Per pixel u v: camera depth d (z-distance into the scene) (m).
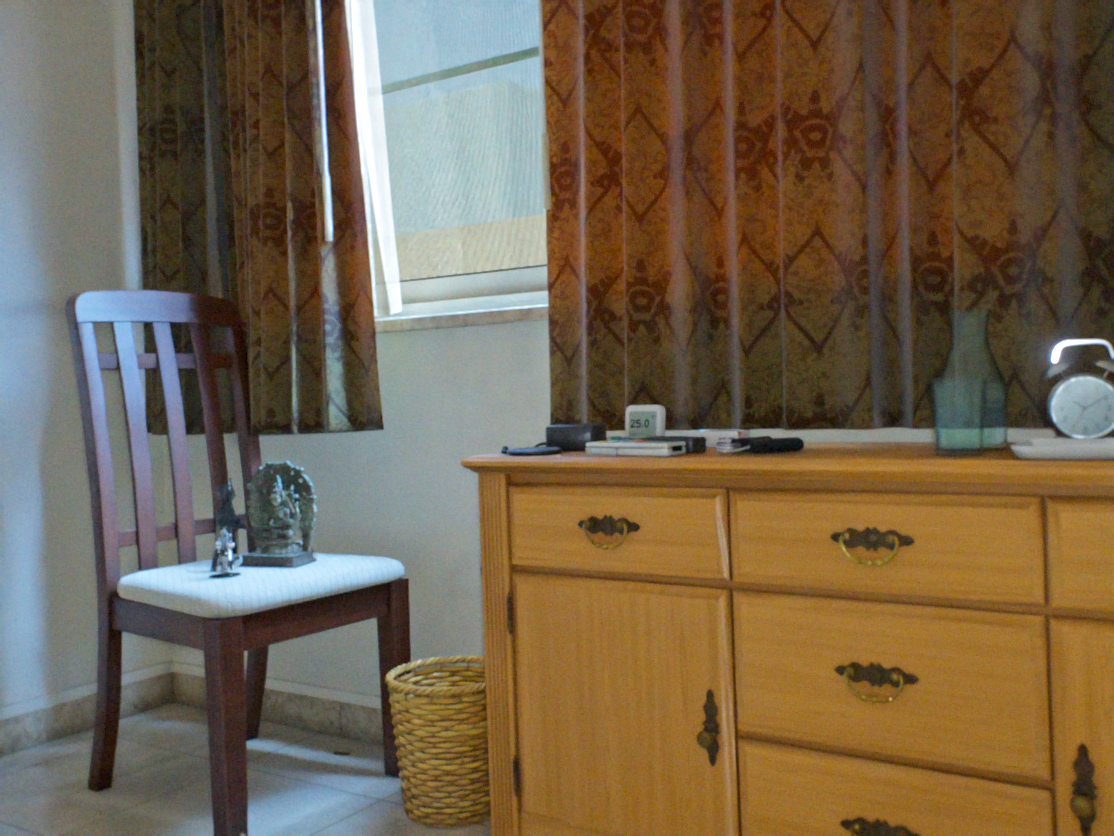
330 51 2.429
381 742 2.529
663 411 1.874
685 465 1.627
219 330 2.627
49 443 2.692
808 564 1.546
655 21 1.954
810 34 1.787
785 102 1.783
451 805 2.036
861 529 1.501
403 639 2.323
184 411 2.589
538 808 1.832
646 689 1.704
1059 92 1.558
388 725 2.322
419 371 2.436
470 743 2.028
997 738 1.415
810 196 1.787
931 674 1.457
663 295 1.954
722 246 1.922
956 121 1.636
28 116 2.663
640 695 1.710
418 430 2.446
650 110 1.952
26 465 2.644
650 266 1.951
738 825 1.637
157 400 2.650
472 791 2.043
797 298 1.787
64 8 2.747
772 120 1.863
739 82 1.845
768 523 1.576
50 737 2.669
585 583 1.763
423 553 2.455
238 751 1.998
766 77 1.862
